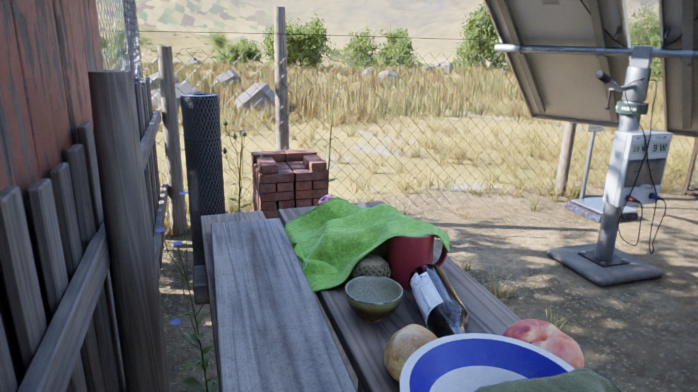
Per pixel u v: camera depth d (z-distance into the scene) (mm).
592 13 2243
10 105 675
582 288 2401
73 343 688
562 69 2774
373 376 607
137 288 1005
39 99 800
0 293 598
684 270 2617
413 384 499
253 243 877
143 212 983
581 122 3110
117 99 901
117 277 995
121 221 959
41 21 842
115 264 987
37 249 743
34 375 564
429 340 578
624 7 2178
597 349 1916
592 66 2635
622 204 2368
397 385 592
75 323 706
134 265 989
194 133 2183
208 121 2183
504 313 756
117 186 938
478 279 2473
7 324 612
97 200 1053
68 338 665
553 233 3102
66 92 976
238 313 652
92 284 829
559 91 2967
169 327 2003
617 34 2301
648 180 2407
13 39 703
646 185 2348
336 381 525
